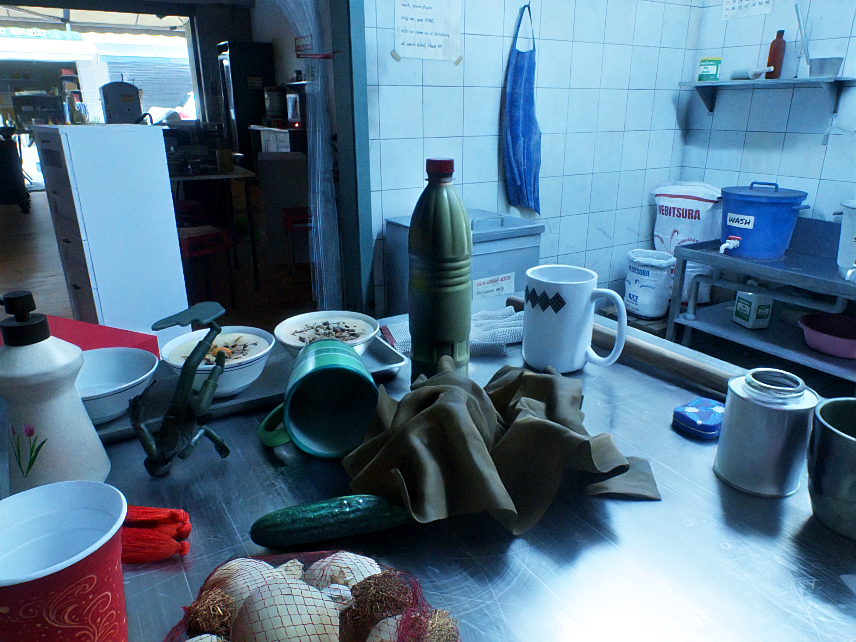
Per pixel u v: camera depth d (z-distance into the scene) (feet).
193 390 2.278
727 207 9.118
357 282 8.364
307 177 14.450
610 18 9.299
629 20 9.511
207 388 1.667
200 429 1.828
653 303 10.177
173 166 11.374
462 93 8.315
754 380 1.636
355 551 1.459
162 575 1.386
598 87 9.572
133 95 31.007
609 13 9.261
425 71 7.931
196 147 15.848
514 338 2.700
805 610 1.286
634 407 2.149
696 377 2.271
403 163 8.149
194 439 1.791
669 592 1.335
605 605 1.300
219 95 30.485
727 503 1.632
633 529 1.533
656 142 10.640
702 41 10.403
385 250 8.390
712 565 1.412
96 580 0.987
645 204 10.958
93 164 7.133
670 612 1.282
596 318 3.044
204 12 29.033
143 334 5.360
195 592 1.337
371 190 8.015
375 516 1.477
